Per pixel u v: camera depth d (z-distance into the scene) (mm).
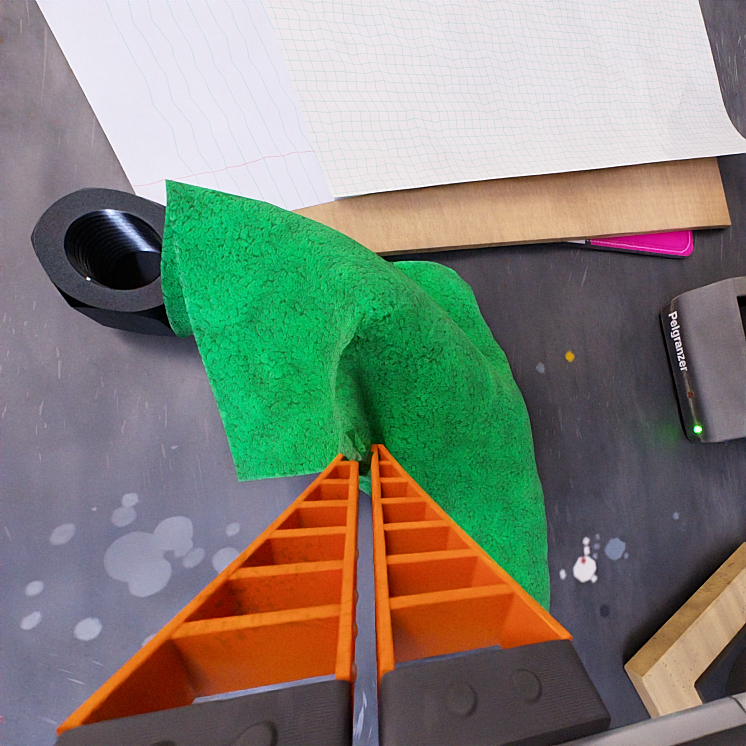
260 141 162
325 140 170
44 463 137
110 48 149
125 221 133
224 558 155
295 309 121
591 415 223
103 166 148
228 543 156
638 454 234
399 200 182
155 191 150
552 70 217
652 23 248
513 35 209
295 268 119
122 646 142
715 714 56
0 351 134
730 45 285
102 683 140
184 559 150
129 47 150
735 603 226
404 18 187
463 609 66
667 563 237
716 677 212
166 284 125
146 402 148
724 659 215
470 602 66
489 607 68
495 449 163
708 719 55
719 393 220
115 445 144
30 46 142
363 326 114
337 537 78
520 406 170
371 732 171
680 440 246
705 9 277
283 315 122
